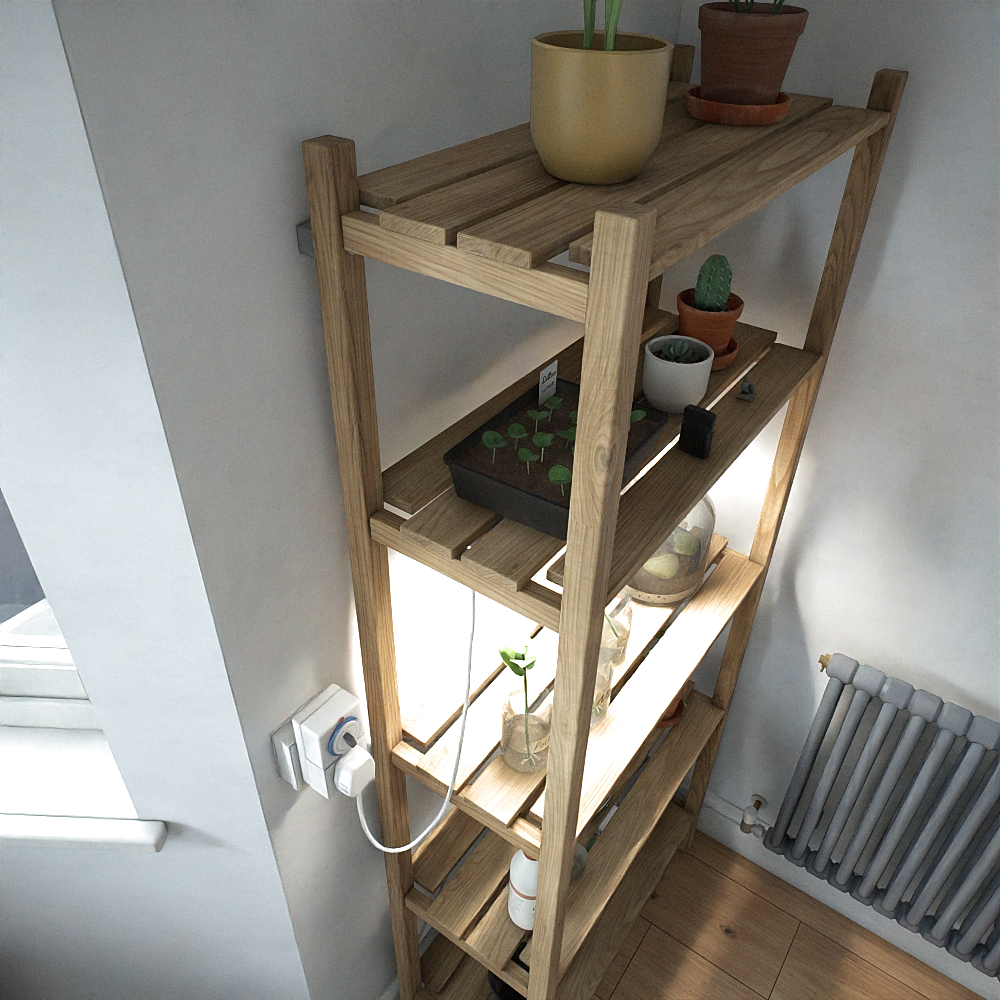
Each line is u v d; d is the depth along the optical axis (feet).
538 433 2.861
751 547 4.677
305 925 4.027
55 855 3.622
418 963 5.000
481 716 3.792
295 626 3.101
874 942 5.934
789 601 5.079
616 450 2.145
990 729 4.385
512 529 2.795
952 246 3.648
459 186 2.362
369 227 2.244
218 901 3.807
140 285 2.074
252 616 2.879
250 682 3.001
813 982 5.707
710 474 3.083
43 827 3.380
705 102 3.027
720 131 2.958
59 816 3.435
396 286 2.877
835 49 3.549
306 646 3.204
